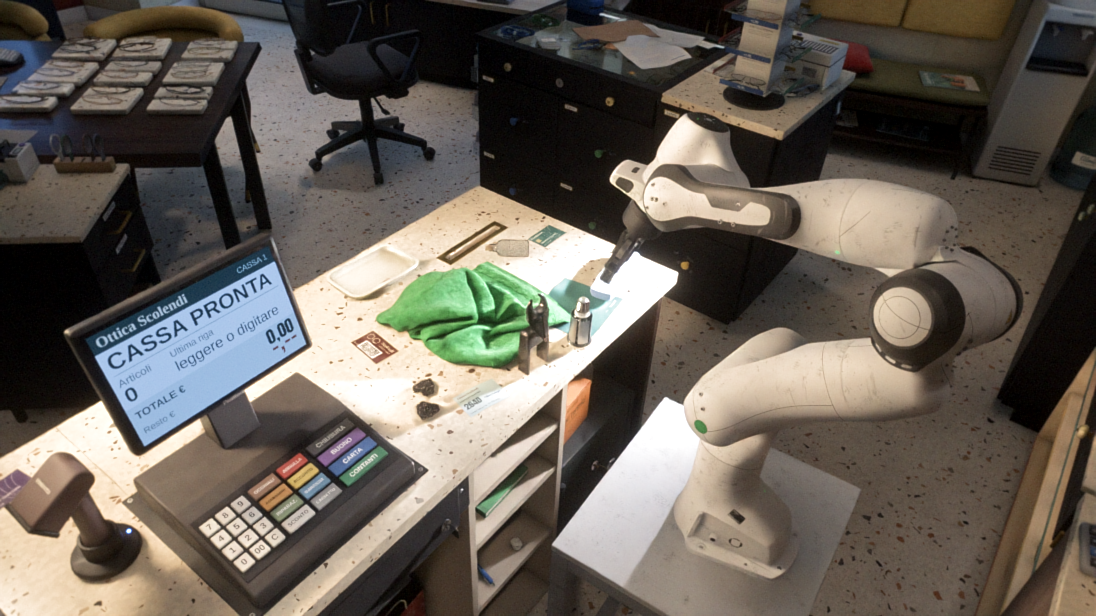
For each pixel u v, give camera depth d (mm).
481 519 1585
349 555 1148
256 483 1172
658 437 1528
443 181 3859
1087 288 2312
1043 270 3425
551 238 1830
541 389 1435
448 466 1286
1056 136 3824
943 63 4110
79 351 981
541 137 3074
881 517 2353
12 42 3107
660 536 1348
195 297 1084
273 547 1106
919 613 2109
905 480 2469
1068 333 2409
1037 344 2485
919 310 841
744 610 1245
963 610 2121
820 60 2632
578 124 2924
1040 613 1245
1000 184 4032
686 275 2962
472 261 1749
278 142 4121
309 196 3701
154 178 3780
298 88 4674
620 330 1603
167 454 1286
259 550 1095
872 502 2396
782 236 1005
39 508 991
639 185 1257
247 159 3244
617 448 2072
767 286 3261
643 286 1697
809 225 989
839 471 2488
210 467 1185
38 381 2399
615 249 1306
